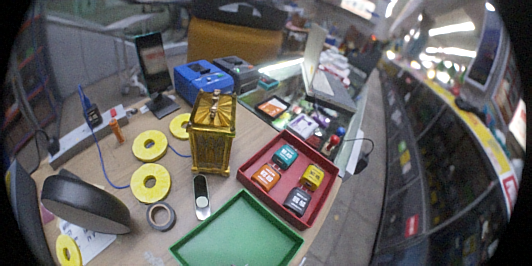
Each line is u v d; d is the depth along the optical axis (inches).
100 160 8.76
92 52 48.77
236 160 13.14
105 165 8.73
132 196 8.25
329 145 15.62
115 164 9.21
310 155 14.89
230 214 9.67
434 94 51.06
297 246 8.32
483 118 16.22
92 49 47.79
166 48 92.44
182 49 103.96
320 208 10.30
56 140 5.82
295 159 14.02
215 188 10.89
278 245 8.79
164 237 7.29
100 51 53.26
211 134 8.40
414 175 42.54
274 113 18.66
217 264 7.03
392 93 131.42
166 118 14.20
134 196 8.31
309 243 9.33
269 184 10.92
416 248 20.89
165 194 8.98
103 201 4.11
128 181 8.84
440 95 45.12
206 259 7.08
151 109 14.10
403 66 134.10
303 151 15.22
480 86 23.17
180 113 15.19
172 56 99.95
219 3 35.13
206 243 7.83
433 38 215.99
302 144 14.92
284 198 11.52
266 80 22.87
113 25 37.57
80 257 2.85
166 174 9.95
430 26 151.07
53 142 5.28
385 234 37.12
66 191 2.59
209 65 17.18
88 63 49.79
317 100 22.89
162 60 12.66
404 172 50.73
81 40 38.17
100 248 4.52
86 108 8.07
